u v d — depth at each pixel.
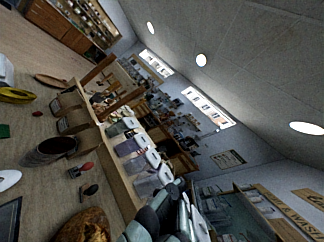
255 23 0.772
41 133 0.286
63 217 0.208
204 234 0.301
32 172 0.220
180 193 0.084
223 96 1.942
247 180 1.713
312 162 1.371
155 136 2.210
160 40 2.322
